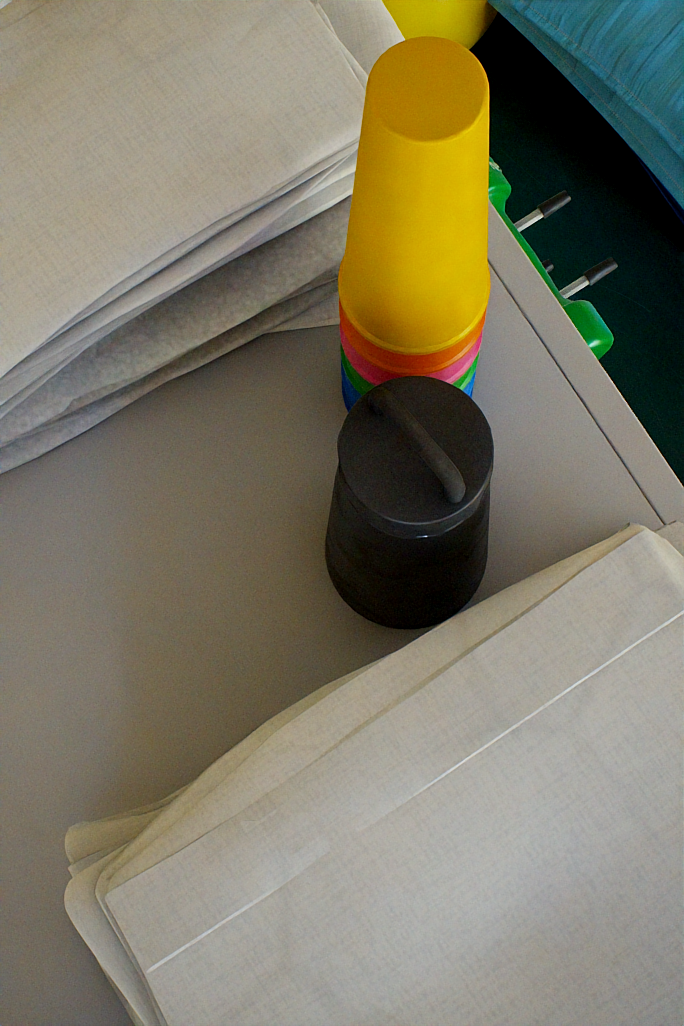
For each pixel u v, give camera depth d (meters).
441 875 0.729
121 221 0.857
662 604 0.760
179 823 0.745
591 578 0.765
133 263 0.852
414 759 0.742
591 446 0.921
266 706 0.891
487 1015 0.718
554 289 1.107
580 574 0.766
